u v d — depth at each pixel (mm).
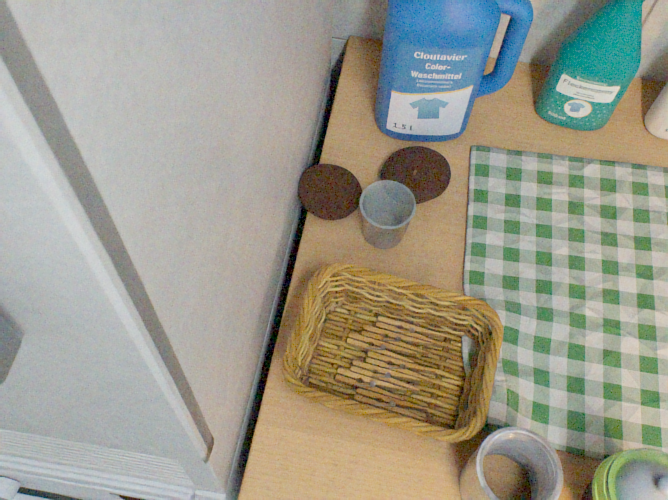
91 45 251
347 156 896
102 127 271
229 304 569
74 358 405
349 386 758
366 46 977
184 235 405
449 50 766
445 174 874
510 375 756
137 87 298
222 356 580
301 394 689
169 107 342
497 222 852
